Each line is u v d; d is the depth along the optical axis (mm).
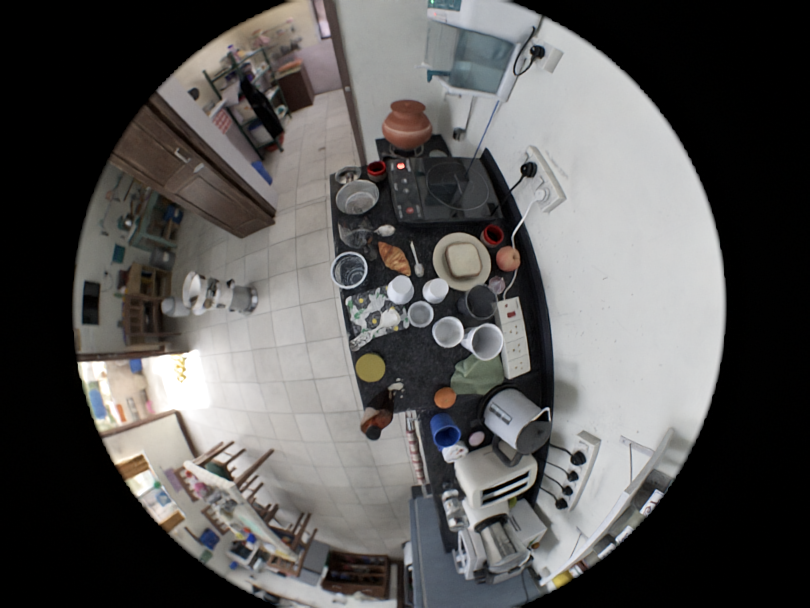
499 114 407
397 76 533
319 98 1711
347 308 593
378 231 608
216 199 876
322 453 1355
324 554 961
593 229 284
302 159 1582
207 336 1433
